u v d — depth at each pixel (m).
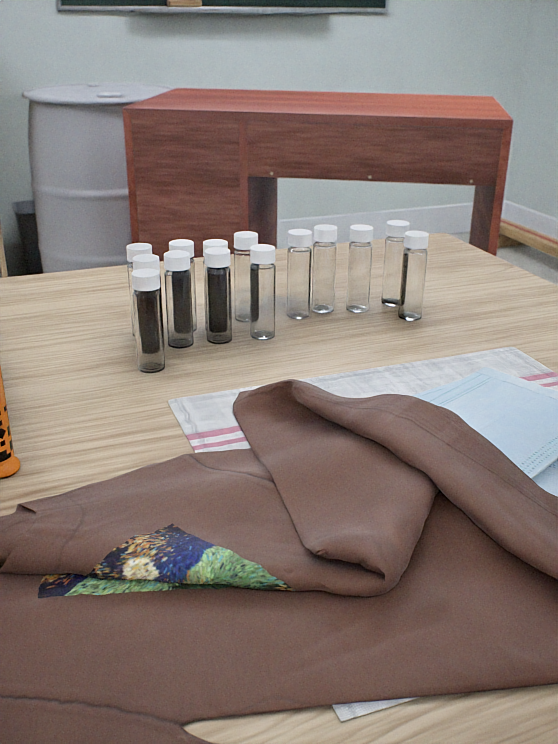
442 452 0.418
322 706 0.309
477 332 0.661
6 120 2.826
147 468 0.461
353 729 0.300
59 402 0.539
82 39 2.812
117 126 2.266
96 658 0.328
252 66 3.071
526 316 0.696
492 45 3.412
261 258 0.612
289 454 0.455
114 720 0.300
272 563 0.365
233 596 0.363
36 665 0.324
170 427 0.509
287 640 0.337
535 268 3.238
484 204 2.019
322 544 0.363
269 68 3.098
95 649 0.332
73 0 2.742
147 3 2.832
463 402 0.518
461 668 0.322
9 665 0.323
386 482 0.411
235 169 1.881
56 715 0.301
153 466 0.463
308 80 3.175
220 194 1.911
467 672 0.320
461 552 0.386
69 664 0.325
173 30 2.912
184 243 0.627
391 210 3.545
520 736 0.298
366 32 3.183
